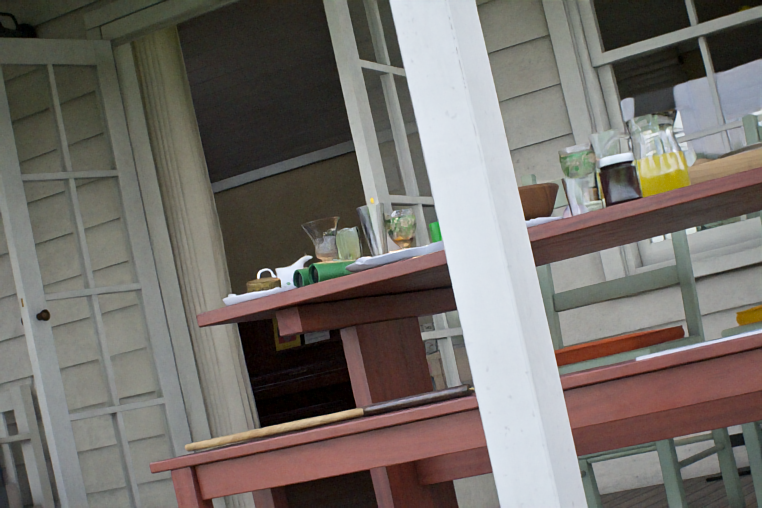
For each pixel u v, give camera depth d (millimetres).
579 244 3768
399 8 2641
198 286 6778
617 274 5658
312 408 12653
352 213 13421
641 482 5665
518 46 5835
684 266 4358
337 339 13032
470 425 3036
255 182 13857
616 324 5689
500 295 2579
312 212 13602
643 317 5640
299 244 13676
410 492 3949
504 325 2577
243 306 3715
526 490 2571
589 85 5705
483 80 2643
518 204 2650
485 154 2591
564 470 2585
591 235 3552
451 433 3056
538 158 5812
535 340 2596
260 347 13452
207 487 3326
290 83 12873
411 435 3096
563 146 5767
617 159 3309
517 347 2568
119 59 6744
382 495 3892
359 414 3266
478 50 2652
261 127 13353
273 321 13369
